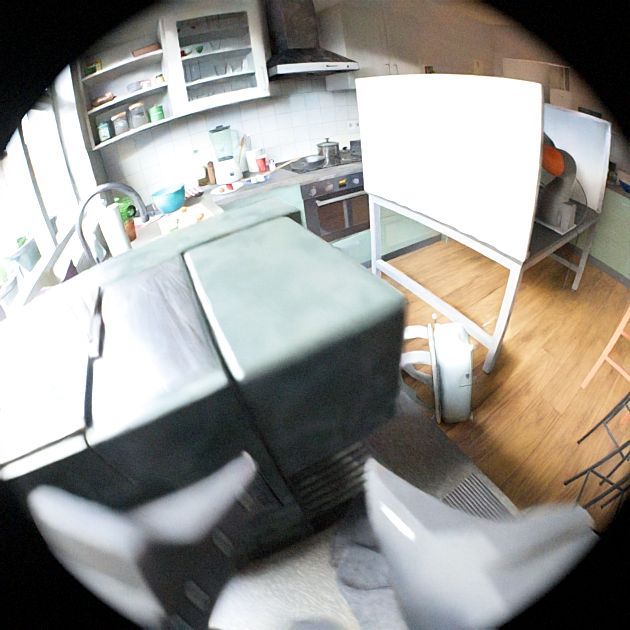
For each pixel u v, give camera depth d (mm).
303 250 235
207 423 150
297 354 158
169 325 180
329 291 190
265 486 215
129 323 188
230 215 323
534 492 1026
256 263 228
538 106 712
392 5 1722
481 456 1245
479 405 1466
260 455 188
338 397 194
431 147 1290
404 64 1864
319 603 278
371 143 1654
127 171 1698
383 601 256
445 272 2436
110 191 1659
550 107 1515
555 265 2382
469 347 1134
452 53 2258
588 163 1504
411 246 2700
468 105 975
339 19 1464
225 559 71
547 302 2002
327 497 358
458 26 2058
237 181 1898
